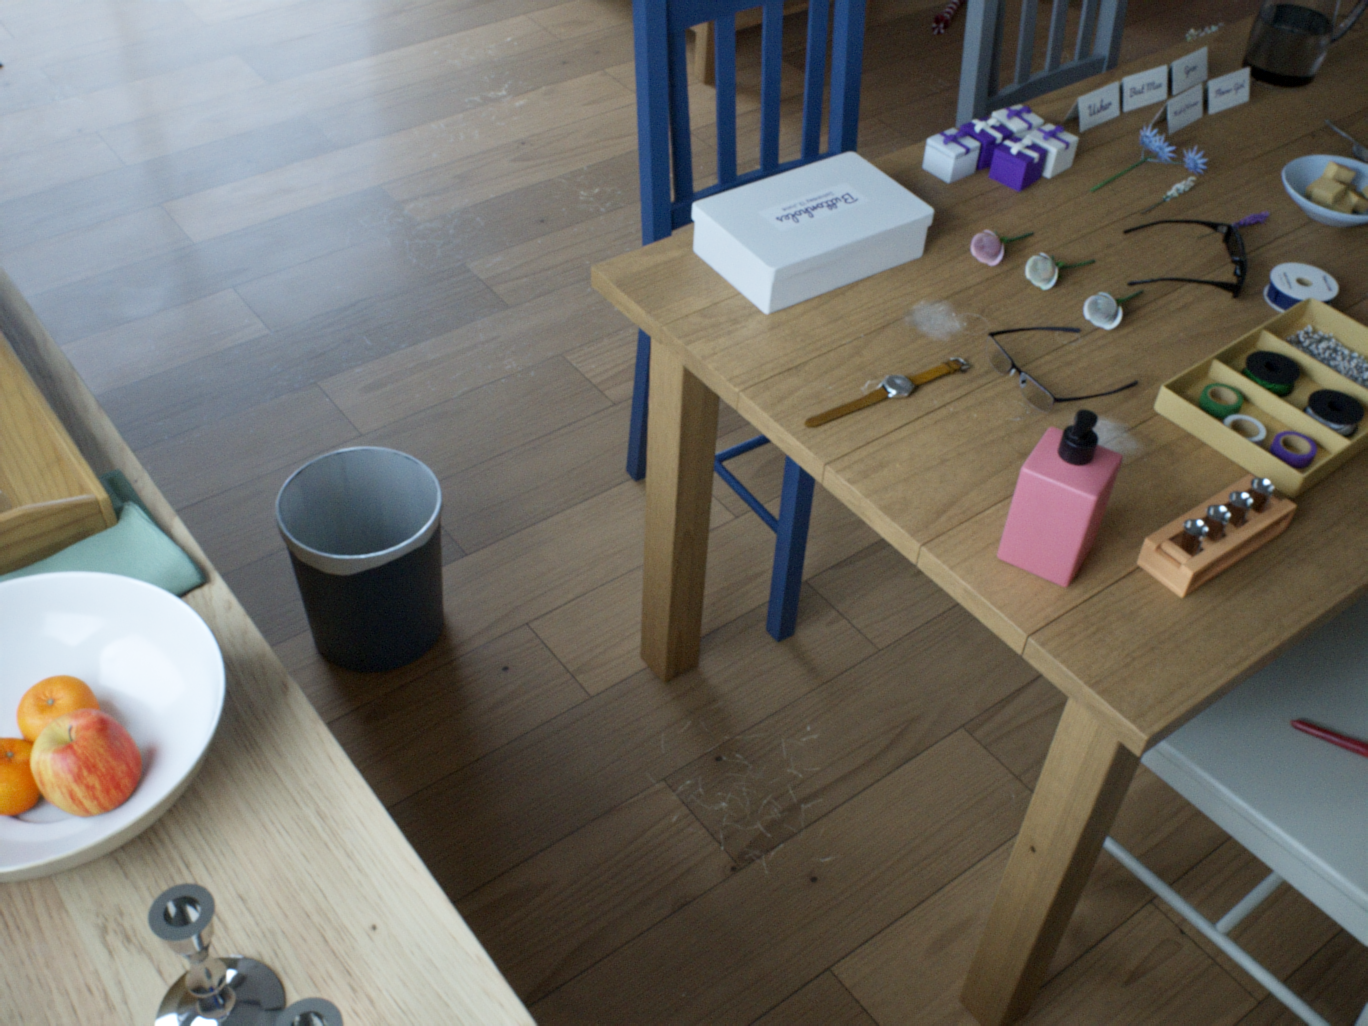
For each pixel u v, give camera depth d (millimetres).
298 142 3426
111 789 1101
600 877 2033
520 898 2003
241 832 1136
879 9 4091
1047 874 1632
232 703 1227
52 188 3235
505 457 2658
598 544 2507
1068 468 1370
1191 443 1610
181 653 1189
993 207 1947
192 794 1159
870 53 3893
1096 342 1738
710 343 1701
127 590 1198
